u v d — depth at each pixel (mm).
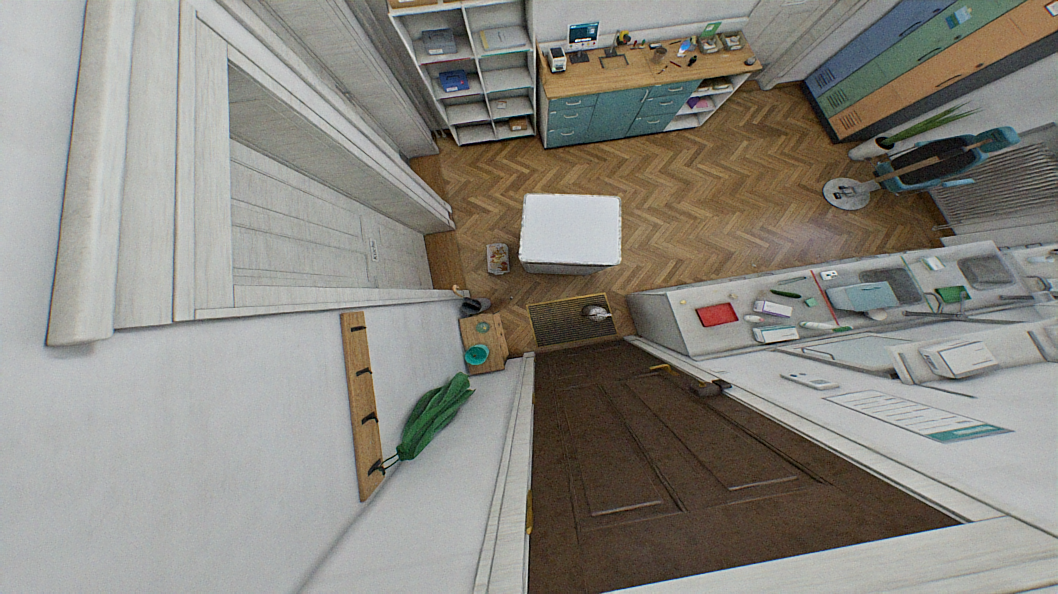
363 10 1741
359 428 865
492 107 2643
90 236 411
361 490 819
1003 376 993
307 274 1254
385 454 974
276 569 568
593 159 3013
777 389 1158
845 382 1127
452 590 548
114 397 422
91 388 404
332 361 853
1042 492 559
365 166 1398
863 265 1836
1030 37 1797
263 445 604
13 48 416
